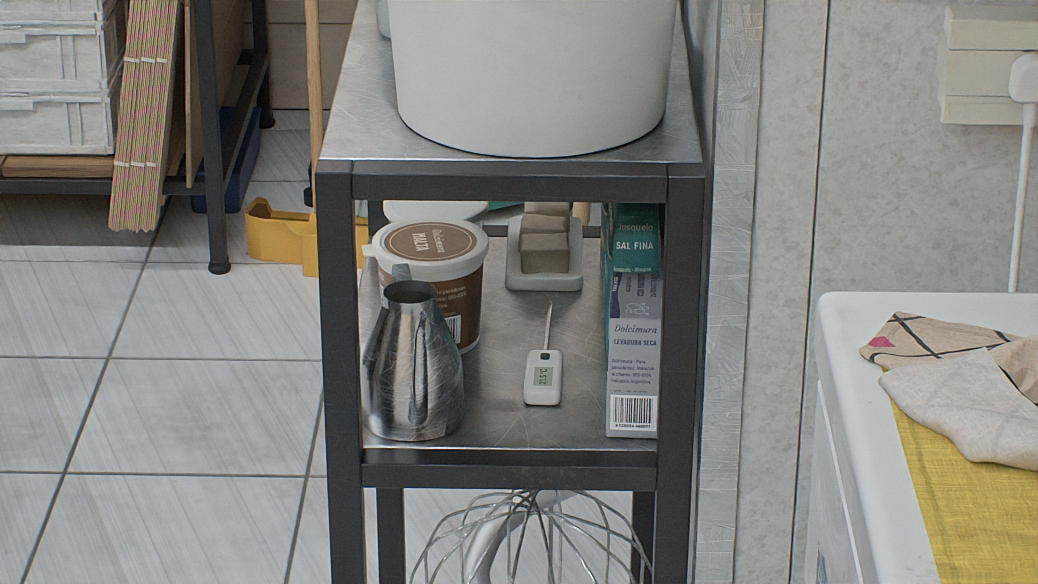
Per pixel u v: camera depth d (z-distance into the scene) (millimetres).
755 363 1854
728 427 1876
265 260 3740
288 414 3277
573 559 2934
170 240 3813
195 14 3496
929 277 1814
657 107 1892
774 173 1777
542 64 1797
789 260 1811
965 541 1346
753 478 1904
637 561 2534
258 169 4087
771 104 1751
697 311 1864
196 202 3897
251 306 3591
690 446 1923
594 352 2123
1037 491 1398
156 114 3532
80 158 3700
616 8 1793
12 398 3318
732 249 1802
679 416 1910
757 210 1792
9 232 3841
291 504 3055
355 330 1880
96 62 3629
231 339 3488
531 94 1811
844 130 1758
